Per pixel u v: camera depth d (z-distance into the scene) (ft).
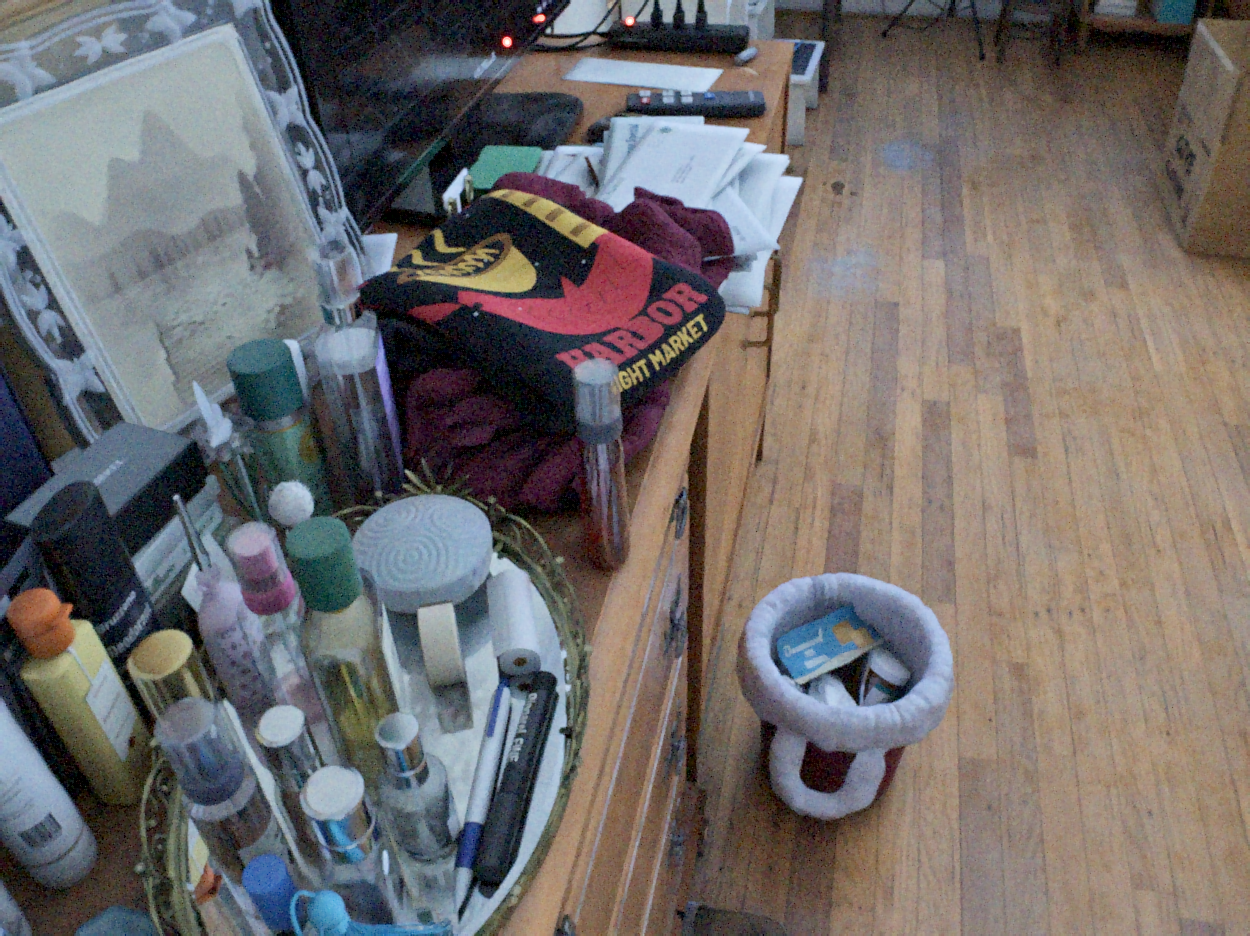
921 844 4.684
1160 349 7.706
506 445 2.315
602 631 2.013
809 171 10.293
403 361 2.291
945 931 4.365
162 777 1.768
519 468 2.259
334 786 1.364
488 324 2.223
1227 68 8.131
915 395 7.341
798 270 8.762
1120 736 5.089
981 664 5.472
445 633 1.798
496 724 1.767
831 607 4.867
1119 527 6.240
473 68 3.769
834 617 4.796
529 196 2.634
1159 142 10.684
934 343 7.847
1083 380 7.425
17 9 2.086
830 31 11.516
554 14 4.644
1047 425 7.033
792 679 4.742
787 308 8.294
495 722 1.761
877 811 4.823
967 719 5.205
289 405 2.006
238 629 1.754
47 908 1.583
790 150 10.706
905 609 4.654
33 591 1.503
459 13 3.572
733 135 3.526
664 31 5.023
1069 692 5.309
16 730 1.479
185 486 1.980
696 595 3.930
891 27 13.403
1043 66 12.528
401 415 2.500
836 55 12.977
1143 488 6.506
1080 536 6.192
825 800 4.397
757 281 3.269
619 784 2.555
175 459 1.941
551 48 5.111
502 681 1.848
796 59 10.762
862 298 8.382
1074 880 4.516
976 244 9.038
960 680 5.396
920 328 8.014
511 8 4.078
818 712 4.231
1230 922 4.331
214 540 2.094
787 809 4.849
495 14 3.914
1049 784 4.897
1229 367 7.503
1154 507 6.367
